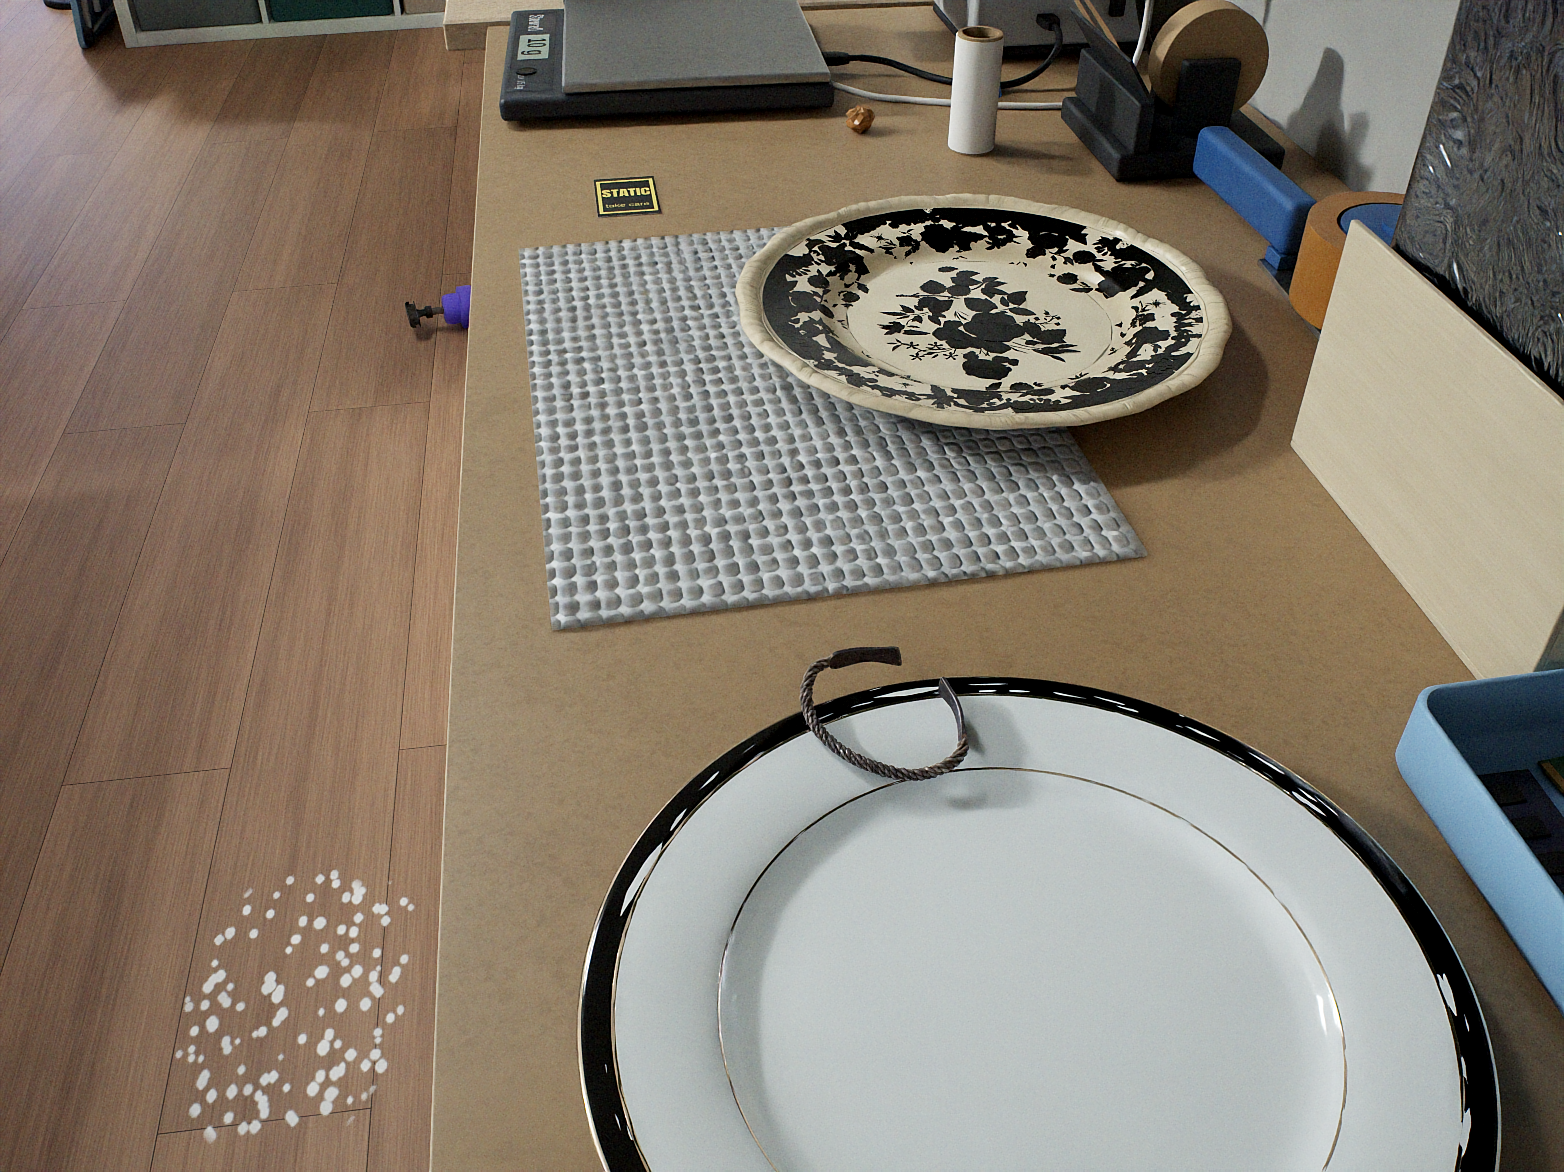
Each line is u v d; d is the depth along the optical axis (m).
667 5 1.127
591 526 0.602
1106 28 0.872
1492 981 0.421
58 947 1.322
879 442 0.661
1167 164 0.909
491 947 0.431
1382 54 0.868
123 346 2.267
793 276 0.754
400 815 1.462
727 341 0.733
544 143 0.965
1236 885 0.440
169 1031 1.250
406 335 2.294
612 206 0.877
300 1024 1.259
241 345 2.268
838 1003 0.407
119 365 2.217
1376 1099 0.373
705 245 0.826
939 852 0.453
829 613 0.561
